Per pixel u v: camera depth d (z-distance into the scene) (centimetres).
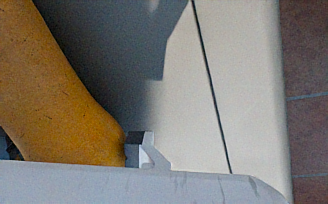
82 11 15.3
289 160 19.7
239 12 14.3
